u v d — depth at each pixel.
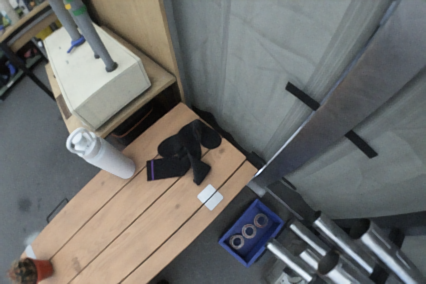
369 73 0.200
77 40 0.485
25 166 1.005
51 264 0.406
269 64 0.374
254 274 0.785
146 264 0.446
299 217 0.874
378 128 0.258
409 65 0.144
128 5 0.446
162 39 0.463
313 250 0.361
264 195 0.972
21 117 1.218
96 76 0.422
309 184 0.603
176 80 0.612
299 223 0.558
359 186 0.396
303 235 0.535
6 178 0.945
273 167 0.676
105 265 0.433
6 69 1.360
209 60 0.594
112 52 0.467
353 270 0.185
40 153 1.059
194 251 0.840
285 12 0.255
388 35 0.145
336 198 0.517
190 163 0.571
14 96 1.358
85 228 0.479
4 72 1.354
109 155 0.416
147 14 0.414
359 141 0.306
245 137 0.734
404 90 0.179
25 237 0.772
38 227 0.820
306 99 0.351
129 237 0.479
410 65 0.143
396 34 0.135
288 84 0.362
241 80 0.500
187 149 0.546
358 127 0.292
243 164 0.588
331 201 0.553
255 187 0.987
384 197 0.338
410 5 0.099
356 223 0.252
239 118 0.660
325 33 0.238
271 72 0.388
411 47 0.129
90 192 0.534
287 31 0.282
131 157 0.594
